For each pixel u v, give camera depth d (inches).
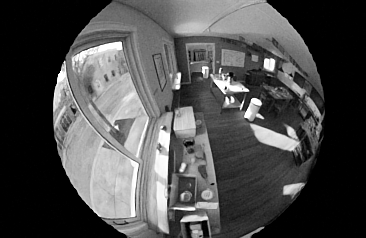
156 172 23.92
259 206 19.58
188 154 37.40
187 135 42.71
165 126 37.48
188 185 24.70
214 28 58.99
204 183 26.68
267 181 35.48
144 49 27.14
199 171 30.08
